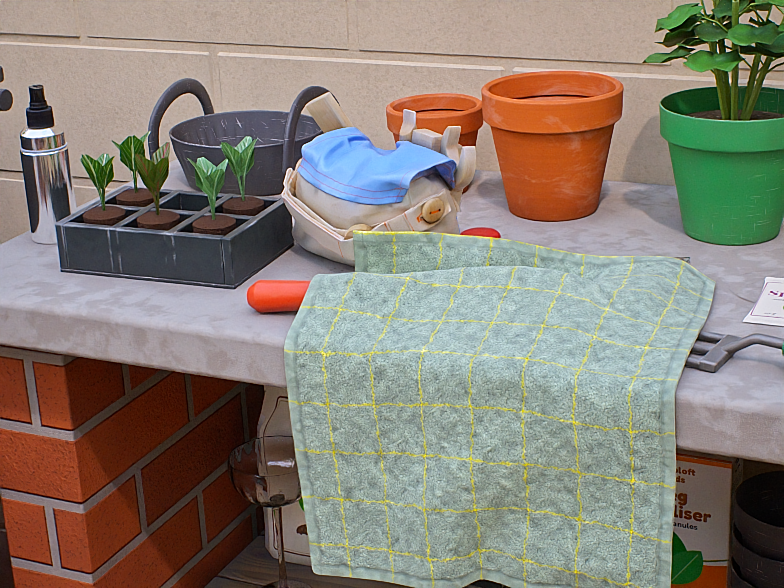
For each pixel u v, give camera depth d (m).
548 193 1.582
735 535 1.608
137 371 1.648
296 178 1.513
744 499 1.611
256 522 1.938
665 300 1.321
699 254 1.483
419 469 1.296
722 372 1.216
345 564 1.365
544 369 1.227
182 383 1.736
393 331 1.306
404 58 1.806
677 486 1.690
